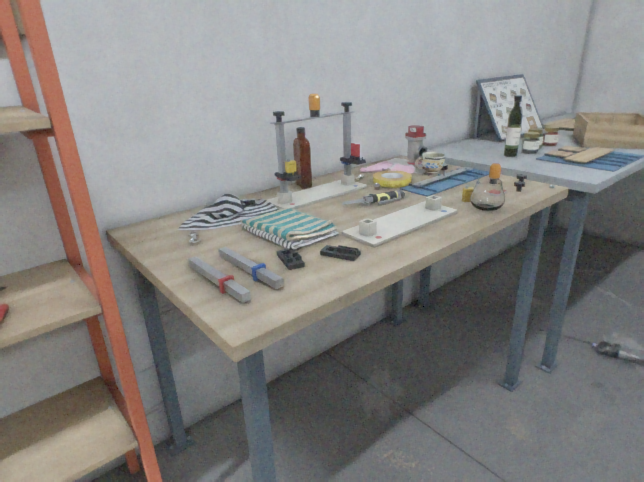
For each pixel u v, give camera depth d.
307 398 1.823
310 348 2.032
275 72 1.512
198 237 1.225
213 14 1.323
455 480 1.459
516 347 1.768
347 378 1.925
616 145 2.022
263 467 0.970
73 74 1.139
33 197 1.160
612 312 2.315
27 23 0.752
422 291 2.387
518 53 2.444
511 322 2.264
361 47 1.722
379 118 1.895
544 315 2.311
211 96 1.391
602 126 2.012
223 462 1.554
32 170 1.141
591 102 2.990
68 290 1.039
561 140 2.222
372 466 1.518
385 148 1.973
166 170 1.366
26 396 1.291
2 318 0.922
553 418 1.683
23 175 1.132
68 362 1.341
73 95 1.152
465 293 2.541
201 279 0.998
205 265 1.012
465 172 1.721
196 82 1.348
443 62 2.060
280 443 1.620
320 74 1.634
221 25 1.348
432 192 1.505
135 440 1.131
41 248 1.206
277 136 1.366
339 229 1.243
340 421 1.705
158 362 1.449
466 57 2.159
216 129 1.433
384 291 2.274
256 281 0.981
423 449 1.575
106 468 1.528
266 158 1.587
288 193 1.434
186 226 1.302
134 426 1.120
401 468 1.507
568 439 1.592
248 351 0.792
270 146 1.584
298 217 1.250
